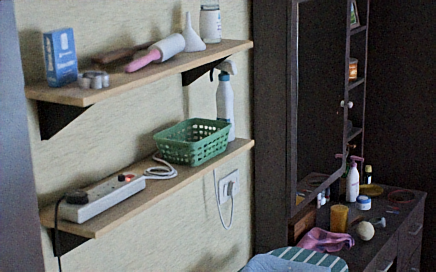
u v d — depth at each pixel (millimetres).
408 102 3030
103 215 1579
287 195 2465
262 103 2410
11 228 1217
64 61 1502
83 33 1662
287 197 2468
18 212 1223
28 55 1522
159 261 2088
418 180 3108
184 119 2095
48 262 1670
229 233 2449
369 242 2593
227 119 2037
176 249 2161
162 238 2084
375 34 3022
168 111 2016
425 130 3026
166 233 2099
